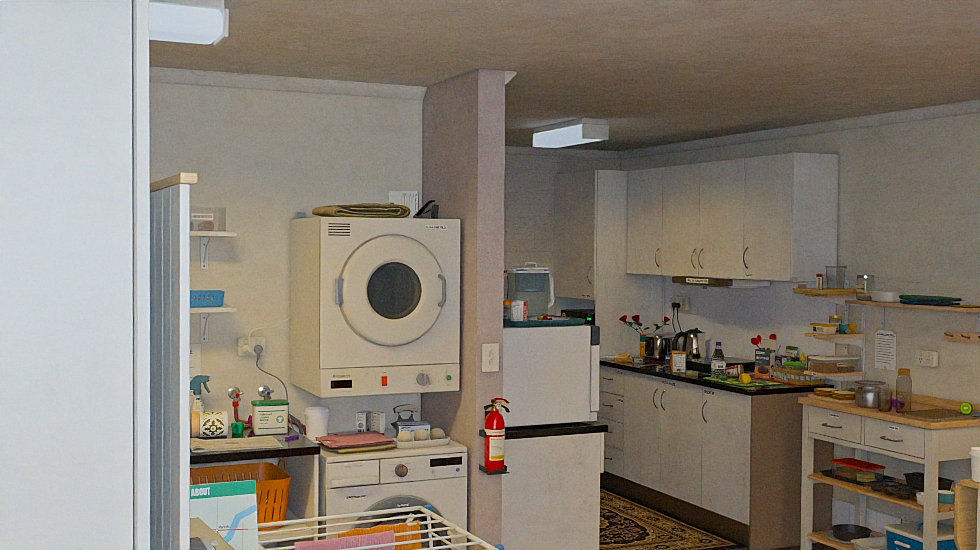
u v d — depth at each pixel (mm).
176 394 1791
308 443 4224
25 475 1589
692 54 4024
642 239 7389
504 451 4400
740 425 6015
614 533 6283
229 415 4629
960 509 4372
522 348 4633
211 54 4103
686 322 7459
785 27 3519
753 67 4306
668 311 7658
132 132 1654
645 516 6680
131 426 1649
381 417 4654
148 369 1620
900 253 5707
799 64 4229
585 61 4192
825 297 5815
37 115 1581
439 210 4770
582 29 3572
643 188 7374
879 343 5842
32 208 1582
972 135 5285
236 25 3552
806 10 3265
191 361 4554
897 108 5547
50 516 1605
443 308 4484
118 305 1636
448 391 4687
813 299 6302
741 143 6910
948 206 5419
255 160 4643
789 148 6496
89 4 1606
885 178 5800
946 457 5035
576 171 8092
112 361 1635
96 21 1611
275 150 4677
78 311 1613
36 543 1598
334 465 4211
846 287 6056
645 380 6891
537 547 4650
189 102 4521
